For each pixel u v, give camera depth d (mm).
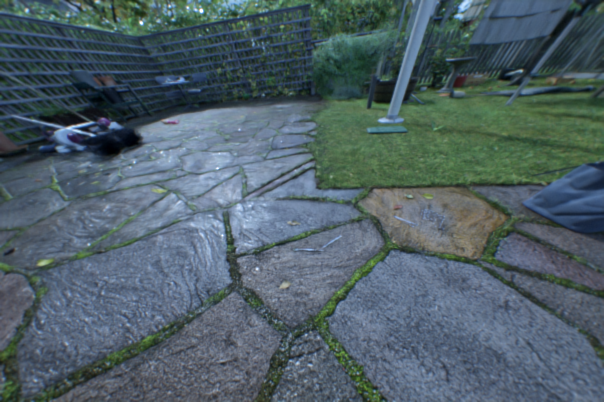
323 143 1798
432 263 653
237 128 2623
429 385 411
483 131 1707
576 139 1399
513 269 607
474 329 487
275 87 5619
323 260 701
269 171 1380
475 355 445
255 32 4466
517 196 913
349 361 454
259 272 683
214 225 921
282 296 602
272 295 608
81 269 762
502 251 671
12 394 456
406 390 407
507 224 767
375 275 633
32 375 484
